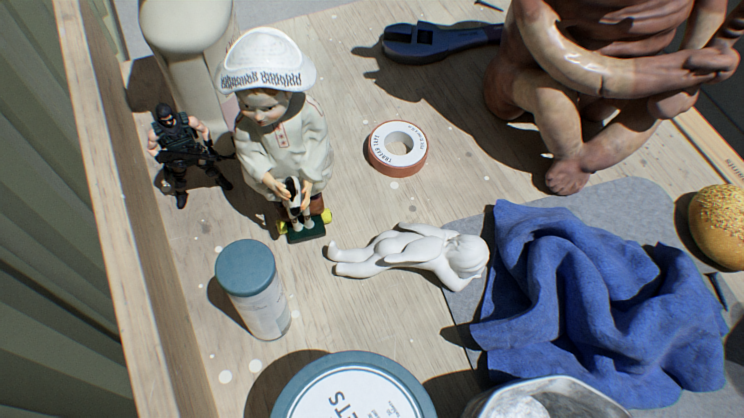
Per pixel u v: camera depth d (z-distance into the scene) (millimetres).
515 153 440
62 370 463
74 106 312
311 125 305
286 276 371
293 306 360
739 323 370
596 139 387
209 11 307
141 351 241
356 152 430
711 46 320
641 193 423
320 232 379
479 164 432
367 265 358
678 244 401
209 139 345
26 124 598
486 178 425
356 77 472
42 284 492
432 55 477
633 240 390
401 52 473
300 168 318
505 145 444
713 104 1674
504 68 410
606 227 405
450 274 357
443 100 465
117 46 1518
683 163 447
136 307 252
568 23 328
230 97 368
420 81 475
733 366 354
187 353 297
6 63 523
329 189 410
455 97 468
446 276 356
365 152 430
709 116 1645
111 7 1740
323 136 314
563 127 366
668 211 416
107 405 540
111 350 543
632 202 418
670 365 336
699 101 1676
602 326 303
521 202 415
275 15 1750
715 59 307
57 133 630
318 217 385
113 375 551
